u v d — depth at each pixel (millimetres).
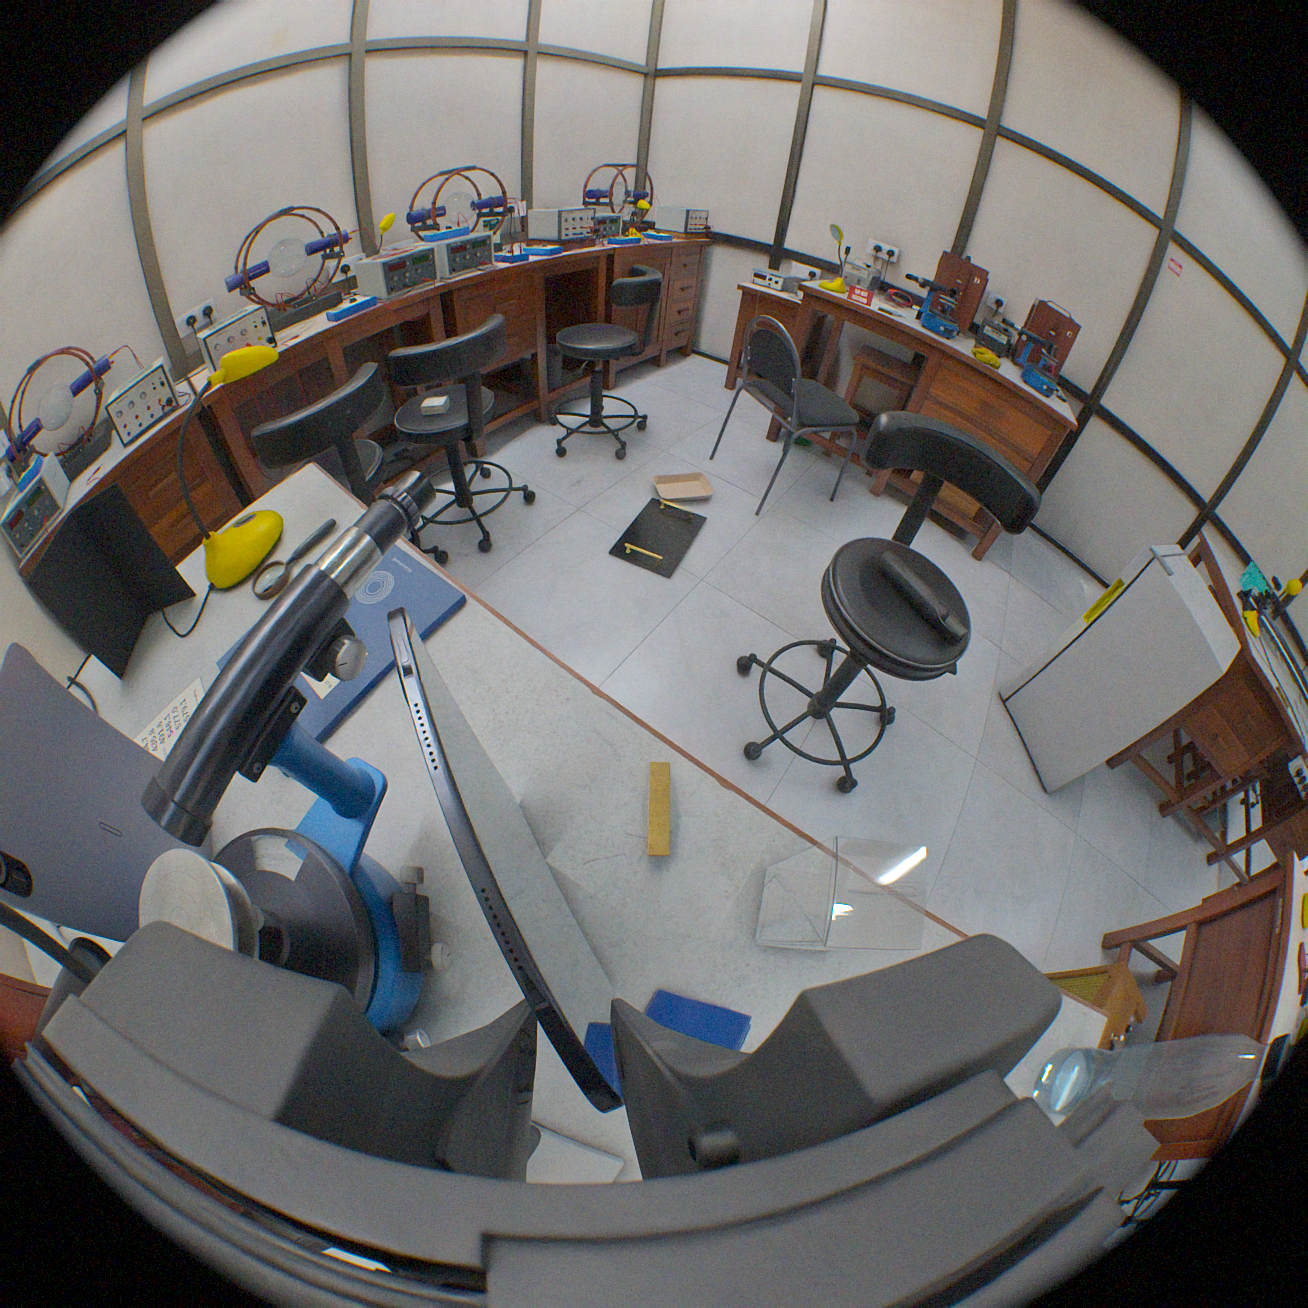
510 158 1468
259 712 160
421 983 250
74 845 116
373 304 1153
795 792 1262
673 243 2043
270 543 481
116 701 334
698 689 1435
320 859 227
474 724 389
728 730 1363
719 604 1636
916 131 1096
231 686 150
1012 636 1686
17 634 392
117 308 564
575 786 367
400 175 1166
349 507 543
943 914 1044
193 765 129
